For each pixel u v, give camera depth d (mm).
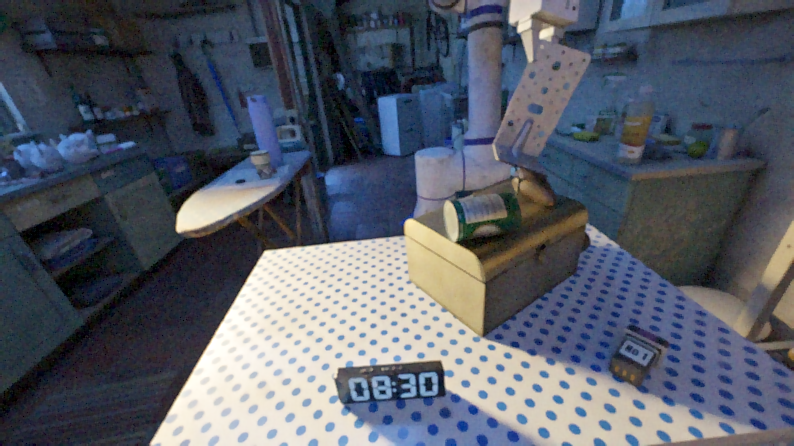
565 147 1446
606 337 535
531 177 631
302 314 655
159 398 1444
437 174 1171
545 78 505
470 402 455
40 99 2217
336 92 4873
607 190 1213
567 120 2211
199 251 2700
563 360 503
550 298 632
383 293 693
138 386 1511
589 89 1939
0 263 1474
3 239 1497
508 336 556
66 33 2393
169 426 463
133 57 3075
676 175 1061
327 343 579
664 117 1371
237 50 3078
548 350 522
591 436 401
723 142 1079
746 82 1091
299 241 1681
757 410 411
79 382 1568
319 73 4400
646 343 468
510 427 420
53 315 1674
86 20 2622
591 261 729
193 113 3188
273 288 746
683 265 1258
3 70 2019
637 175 1056
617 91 1705
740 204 1147
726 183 1096
